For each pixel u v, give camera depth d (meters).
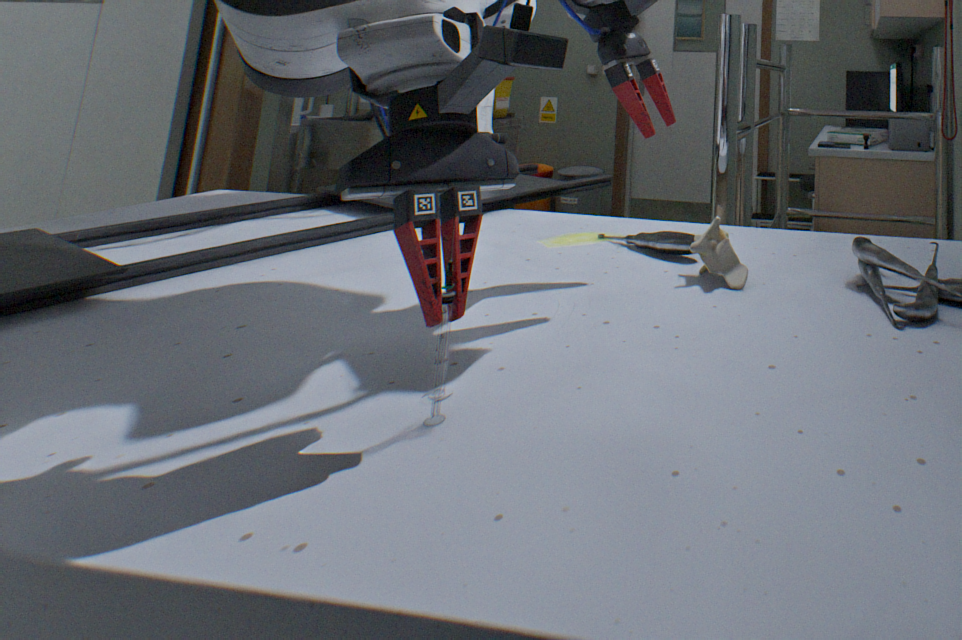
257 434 0.371
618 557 0.282
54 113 1.781
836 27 3.960
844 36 3.943
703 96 4.109
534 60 0.384
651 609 0.256
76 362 0.460
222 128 1.774
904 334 0.538
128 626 0.271
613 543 0.290
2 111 1.794
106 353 0.473
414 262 0.390
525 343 0.496
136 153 1.743
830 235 0.878
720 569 0.276
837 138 2.732
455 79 0.420
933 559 0.287
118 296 0.584
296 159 2.012
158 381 0.432
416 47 0.399
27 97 1.795
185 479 0.333
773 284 0.660
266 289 0.601
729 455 0.358
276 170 1.901
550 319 0.546
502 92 2.577
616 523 0.302
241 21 0.409
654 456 0.355
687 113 4.109
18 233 0.703
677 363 0.470
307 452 0.354
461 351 0.478
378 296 0.588
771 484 0.334
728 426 0.387
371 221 0.802
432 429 0.376
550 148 4.144
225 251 0.668
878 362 0.482
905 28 3.103
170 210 0.914
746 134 1.528
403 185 0.405
